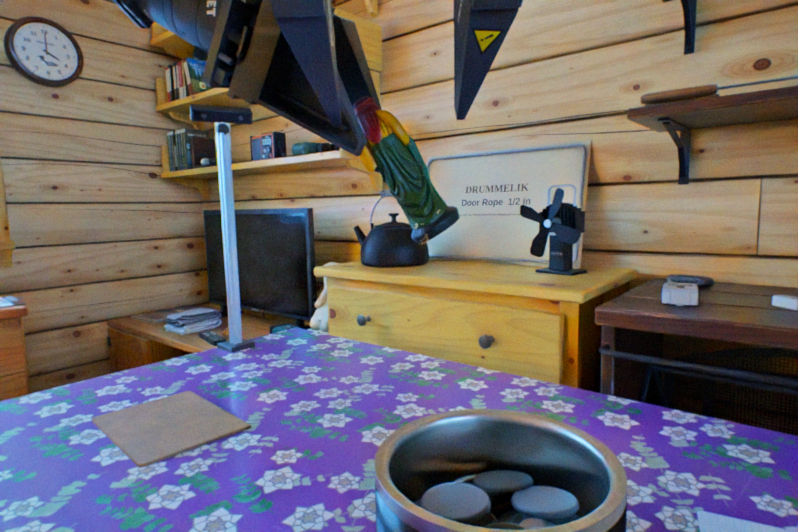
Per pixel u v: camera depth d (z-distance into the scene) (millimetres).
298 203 2136
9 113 1994
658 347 1225
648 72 1231
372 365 982
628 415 728
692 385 1247
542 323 1043
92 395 857
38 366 2100
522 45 1429
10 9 1971
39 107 2059
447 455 512
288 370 964
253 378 923
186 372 967
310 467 601
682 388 1267
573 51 1361
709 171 1182
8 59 1964
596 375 1125
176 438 677
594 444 446
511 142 1481
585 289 995
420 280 1221
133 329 2094
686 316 830
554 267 1231
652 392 1199
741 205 1139
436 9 1601
